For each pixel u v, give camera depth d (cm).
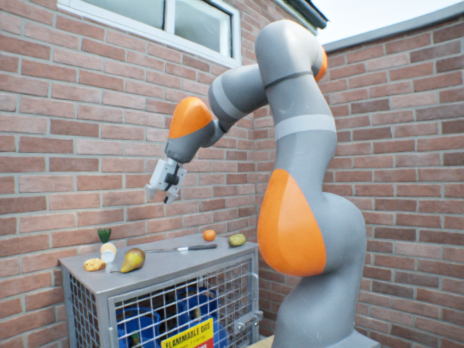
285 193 50.9
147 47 130.6
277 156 58.0
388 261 131.6
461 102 108.8
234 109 72.1
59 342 96.2
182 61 147.3
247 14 192.3
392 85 129.3
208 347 100.2
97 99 112.0
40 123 94.6
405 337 124.1
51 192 97.8
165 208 138.1
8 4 85.9
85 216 107.6
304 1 233.9
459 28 108.3
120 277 81.5
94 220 110.4
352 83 144.0
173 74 142.5
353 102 144.4
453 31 109.7
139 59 127.2
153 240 131.9
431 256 117.6
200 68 157.0
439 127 115.4
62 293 98.4
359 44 139.2
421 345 119.3
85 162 108.3
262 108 187.2
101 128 113.6
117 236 117.9
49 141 97.3
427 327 117.6
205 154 158.7
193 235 146.6
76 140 105.6
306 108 54.2
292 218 48.8
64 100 101.6
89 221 108.8
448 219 113.0
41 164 95.1
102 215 113.2
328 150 53.6
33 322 90.0
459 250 109.8
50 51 96.7
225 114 74.1
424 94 119.2
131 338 98.2
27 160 91.3
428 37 116.5
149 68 131.7
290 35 53.9
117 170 119.0
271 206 51.9
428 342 117.2
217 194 165.5
